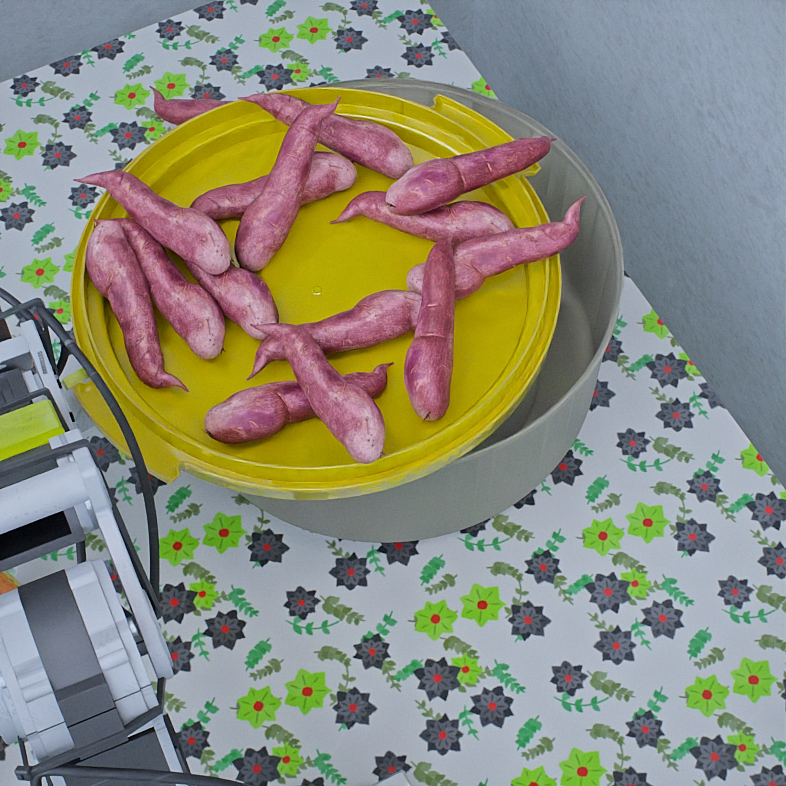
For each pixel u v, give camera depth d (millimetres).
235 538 1162
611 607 1130
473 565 1148
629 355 1238
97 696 703
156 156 1151
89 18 1514
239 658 1114
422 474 1027
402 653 1115
